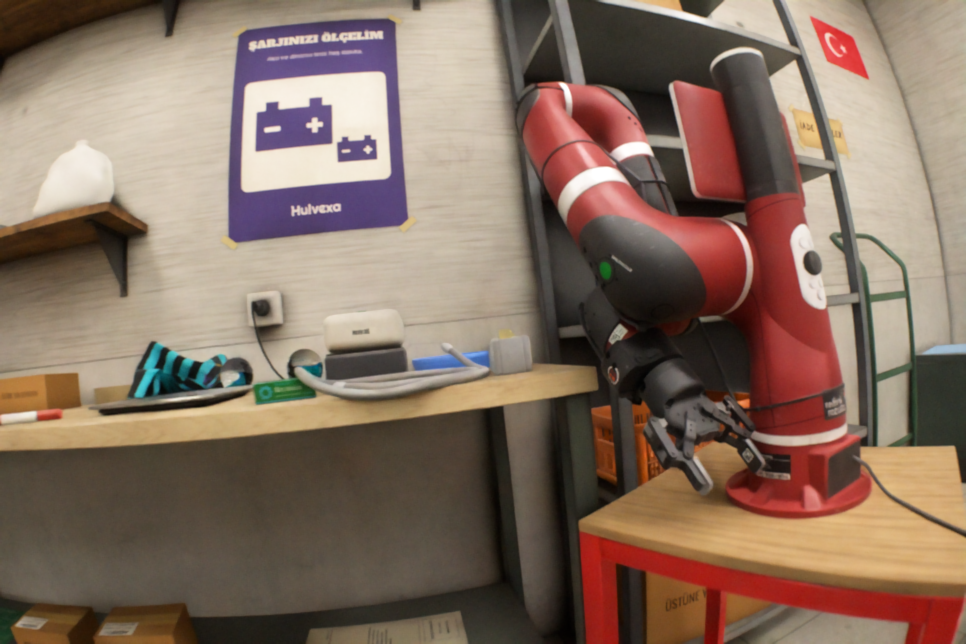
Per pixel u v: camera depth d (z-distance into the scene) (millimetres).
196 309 1066
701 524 491
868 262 1666
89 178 843
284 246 1128
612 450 1055
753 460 472
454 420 1211
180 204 1062
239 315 1093
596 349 642
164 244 1049
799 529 415
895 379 1692
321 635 907
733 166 529
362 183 1181
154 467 1014
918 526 328
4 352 897
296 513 1101
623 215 521
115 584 950
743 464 669
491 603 1039
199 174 1077
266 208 1118
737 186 530
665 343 562
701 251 498
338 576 1115
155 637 660
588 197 556
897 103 1887
